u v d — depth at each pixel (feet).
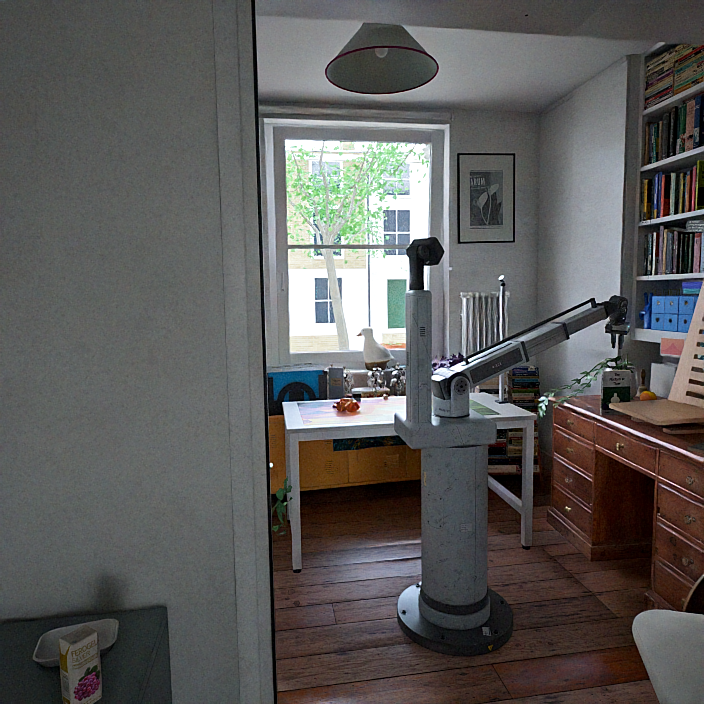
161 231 3.065
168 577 3.260
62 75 2.907
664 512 7.104
